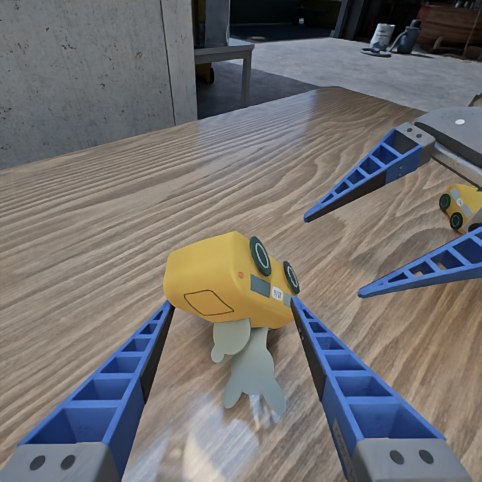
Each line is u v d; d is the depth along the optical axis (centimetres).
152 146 58.0
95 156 53.4
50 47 53.4
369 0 820.1
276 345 27.4
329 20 985.3
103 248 35.7
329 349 15.6
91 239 36.7
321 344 15.5
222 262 15.5
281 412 17.2
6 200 41.8
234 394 19.6
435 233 42.1
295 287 20.8
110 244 36.3
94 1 53.9
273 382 18.3
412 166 22.1
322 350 14.1
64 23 52.8
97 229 38.2
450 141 20.1
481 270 15.7
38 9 49.3
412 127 21.9
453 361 27.3
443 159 20.9
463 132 19.5
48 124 60.6
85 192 44.5
